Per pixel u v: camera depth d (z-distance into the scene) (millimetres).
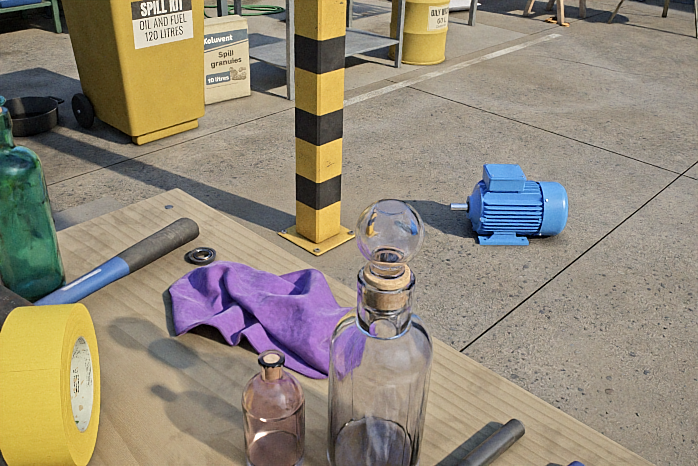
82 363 585
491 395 648
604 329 2025
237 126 3341
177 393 638
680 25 5657
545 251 2405
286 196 2710
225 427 603
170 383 649
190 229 843
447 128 3402
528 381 1820
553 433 608
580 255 2394
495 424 616
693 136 3427
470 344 1963
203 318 728
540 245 2440
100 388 640
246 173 2882
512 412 629
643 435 1659
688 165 3105
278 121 3415
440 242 2437
